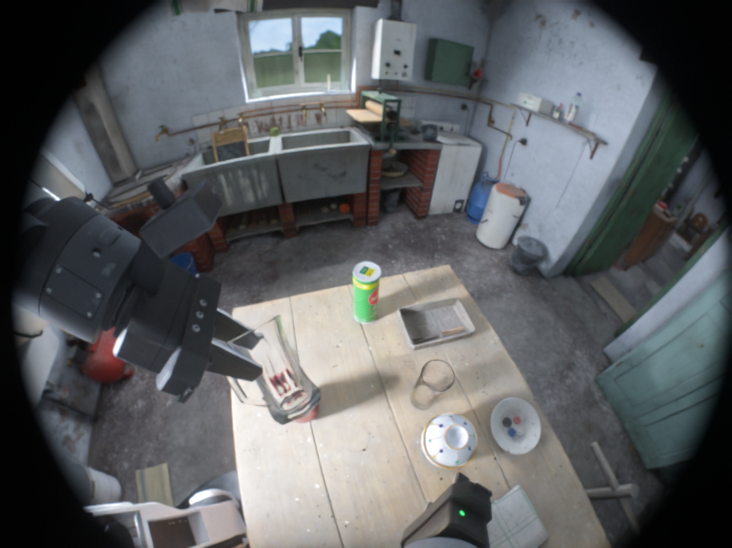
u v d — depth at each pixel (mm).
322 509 393
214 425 1163
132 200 1289
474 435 437
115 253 113
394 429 517
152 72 1196
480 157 2560
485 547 144
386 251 2223
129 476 853
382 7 1404
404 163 2566
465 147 2111
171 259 1685
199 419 1169
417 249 2267
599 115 1170
